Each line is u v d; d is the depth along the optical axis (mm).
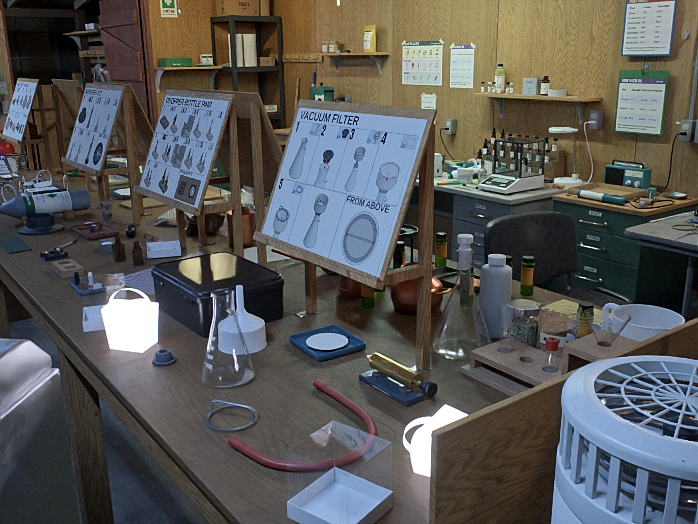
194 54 6343
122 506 2402
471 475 858
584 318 1441
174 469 1155
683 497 648
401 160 1268
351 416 1208
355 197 1347
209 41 6400
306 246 1437
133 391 1308
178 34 6215
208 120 1897
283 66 6482
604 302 2901
